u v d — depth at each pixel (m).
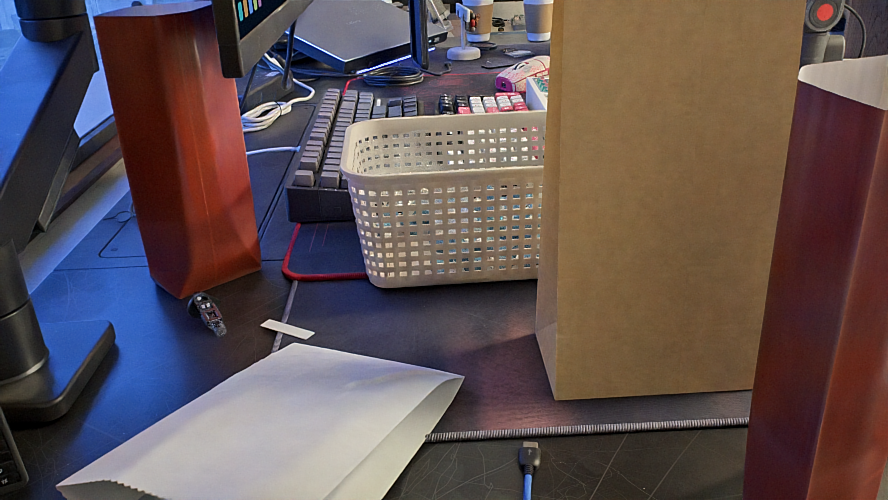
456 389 0.482
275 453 0.377
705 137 0.429
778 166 0.434
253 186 0.849
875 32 2.438
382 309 0.584
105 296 0.624
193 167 0.581
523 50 1.461
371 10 1.509
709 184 0.437
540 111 0.693
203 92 0.571
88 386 0.510
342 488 0.398
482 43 1.525
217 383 0.508
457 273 0.601
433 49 1.500
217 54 0.587
